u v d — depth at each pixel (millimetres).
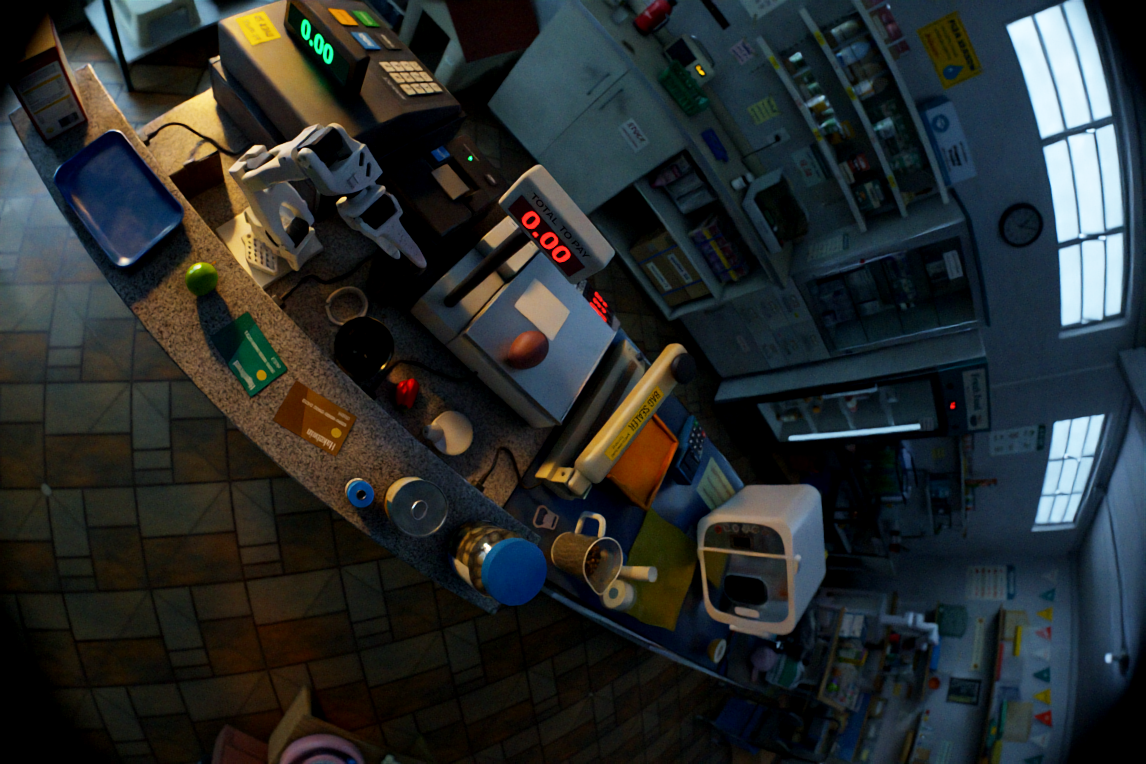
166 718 648
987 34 815
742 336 2393
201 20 897
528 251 706
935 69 1059
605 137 1746
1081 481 1758
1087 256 1081
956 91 1064
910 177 1465
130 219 270
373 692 1150
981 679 2130
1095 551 1612
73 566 602
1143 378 928
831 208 1830
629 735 1826
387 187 577
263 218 388
